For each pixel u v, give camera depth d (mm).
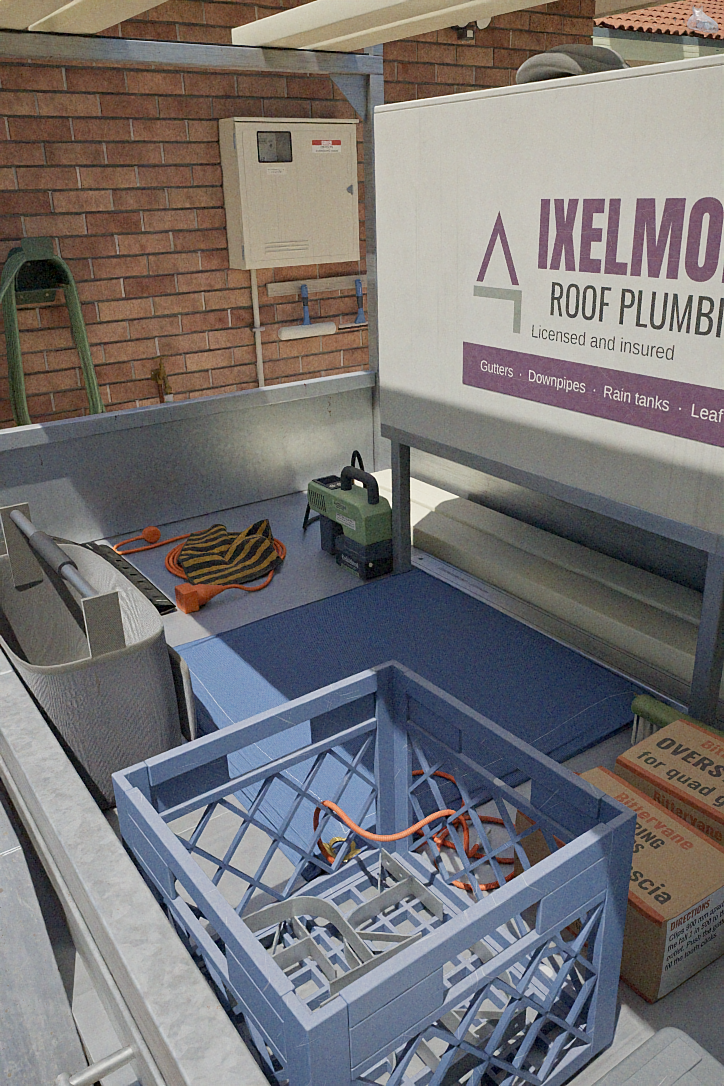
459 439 1549
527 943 683
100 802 1159
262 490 2304
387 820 1036
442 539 1903
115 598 1078
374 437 2460
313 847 976
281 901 972
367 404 2416
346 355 4378
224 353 3997
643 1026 855
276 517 2199
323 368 4326
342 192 3935
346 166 3908
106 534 2091
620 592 1636
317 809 994
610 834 710
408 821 1024
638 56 7081
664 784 1024
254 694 1405
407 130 1470
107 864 661
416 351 1592
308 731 1306
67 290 3442
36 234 3399
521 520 2031
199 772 851
